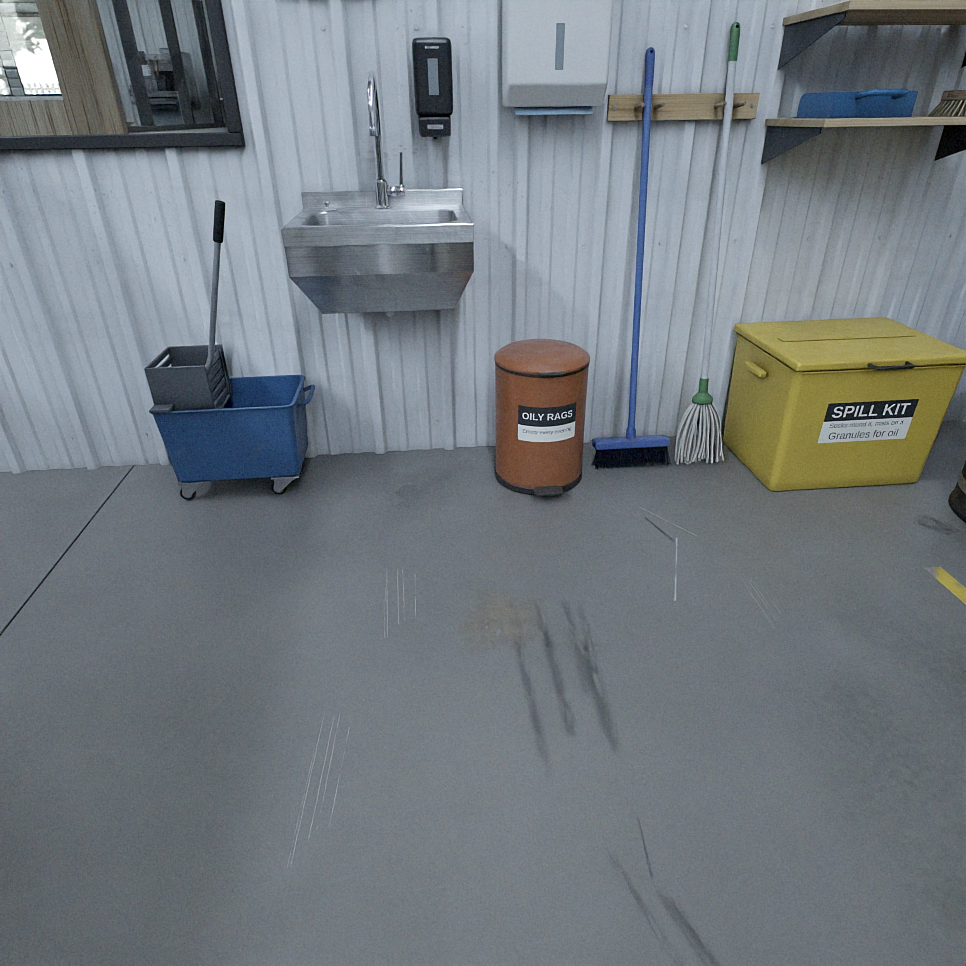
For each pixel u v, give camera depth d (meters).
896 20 1.852
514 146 2.036
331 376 2.345
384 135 1.991
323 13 1.833
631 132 2.048
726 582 1.782
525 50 1.792
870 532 1.984
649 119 1.977
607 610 1.688
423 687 1.469
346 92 1.912
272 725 1.382
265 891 1.086
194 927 1.039
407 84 1.928
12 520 2.107
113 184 1.985
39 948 1.015
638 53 1.946
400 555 1.912
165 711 1.419
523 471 2.171
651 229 2.197
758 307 2.366
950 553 1.885
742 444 2.370
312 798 1.233
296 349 2.265
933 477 2.275
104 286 2.125
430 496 2.206
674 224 2.183
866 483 2.218
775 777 1.259
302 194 2.017
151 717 1.405
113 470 2.399
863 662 1.518
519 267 2.203
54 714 1.416
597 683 1.473
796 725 1.365
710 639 1.591
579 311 2.317
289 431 2.082
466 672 1.507
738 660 1.529
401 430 2.467
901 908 1.050
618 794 1.232
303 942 1.018
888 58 2.016
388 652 1.566
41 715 1.414
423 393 2.403
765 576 1.803
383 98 1.946
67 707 1.432
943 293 2.397
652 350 2.414
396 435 2.482
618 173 2.108
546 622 1.651
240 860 1.132
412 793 1.239
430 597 1.743
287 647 1.585
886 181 2.194
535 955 0.998
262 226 2.084
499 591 1.761
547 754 1.311
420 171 2.050
